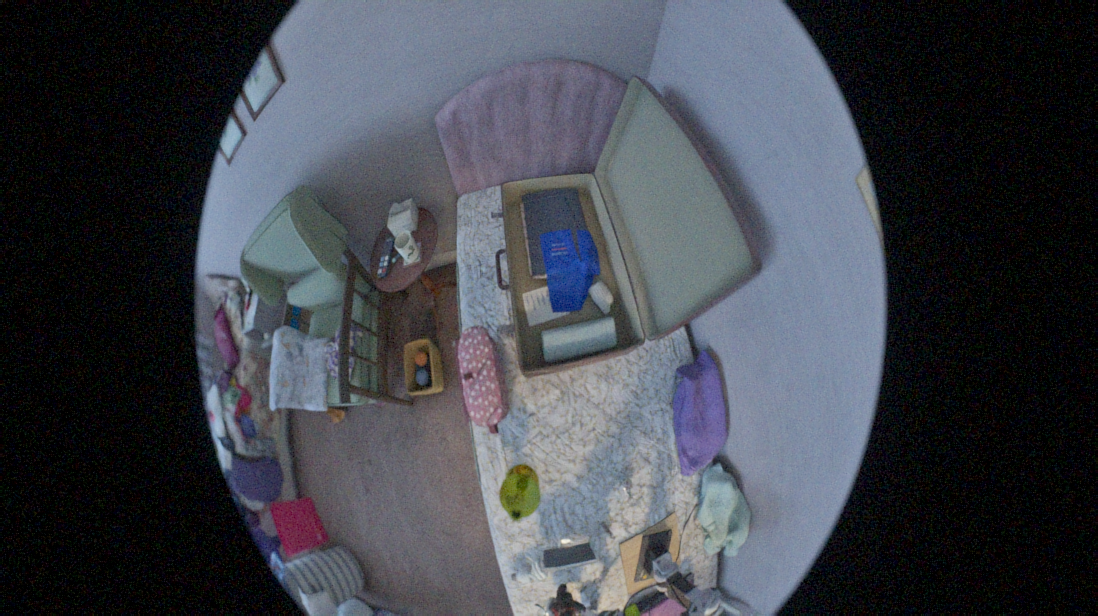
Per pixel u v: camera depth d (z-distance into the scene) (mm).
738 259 356
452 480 1042
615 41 545
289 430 952
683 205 501
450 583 792
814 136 141
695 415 613
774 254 362
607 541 529
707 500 487
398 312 1358
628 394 696
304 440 962
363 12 235
